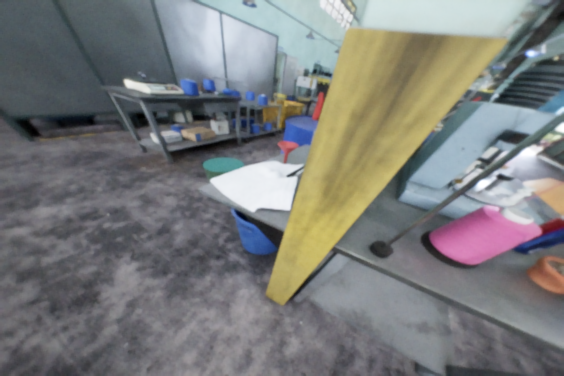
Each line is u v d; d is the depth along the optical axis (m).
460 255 0.367
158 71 2.418
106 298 0.807
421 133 0.160
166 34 2.276
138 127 2.661
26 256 0.910
